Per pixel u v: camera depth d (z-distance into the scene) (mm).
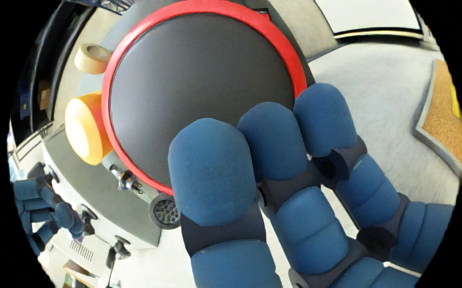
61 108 544
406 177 65
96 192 188
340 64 419
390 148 109
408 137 82
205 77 92
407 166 70
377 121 153
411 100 86
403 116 102
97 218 175
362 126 177
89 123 83
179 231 272
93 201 168
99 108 95
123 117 97
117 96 85
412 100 83
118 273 210
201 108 105
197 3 58
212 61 87
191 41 76
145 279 170
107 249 285
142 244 249
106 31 403
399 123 107
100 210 175
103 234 254
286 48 85
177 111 103
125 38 60
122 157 119
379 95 175
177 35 71
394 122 118
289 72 97
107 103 85
